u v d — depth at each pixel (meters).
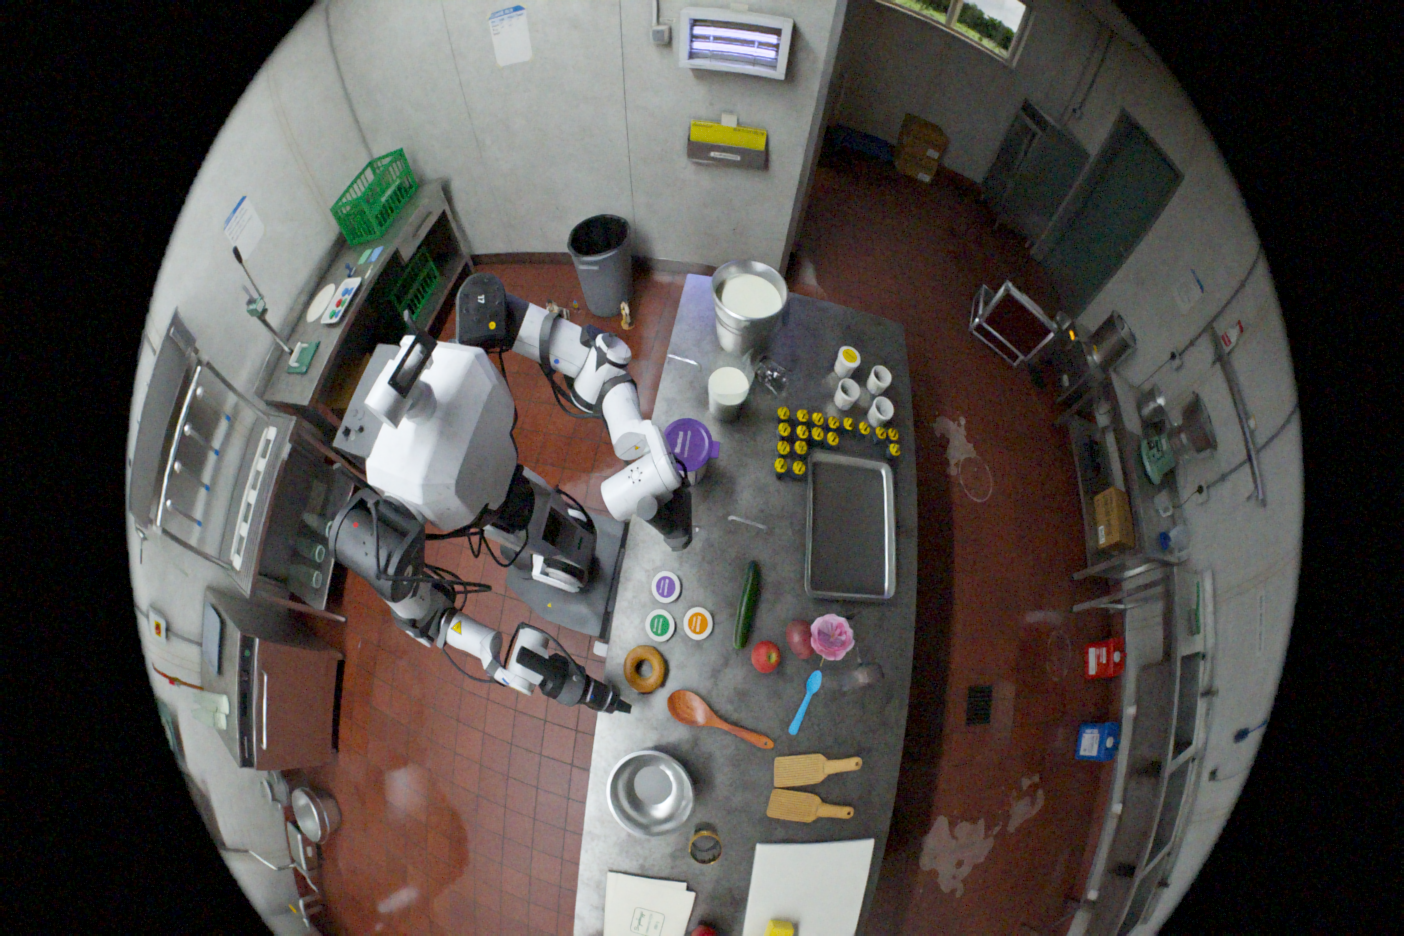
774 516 1.073
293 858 0.885
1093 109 1.511
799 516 1.077
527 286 2.367
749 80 1.294
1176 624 0.983
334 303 1.329
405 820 1.320
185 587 0.597
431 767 1.453
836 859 0.780
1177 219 1.020
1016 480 2.152
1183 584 1.043
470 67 1.135
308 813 1.054
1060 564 1.994
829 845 0.793
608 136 1.609
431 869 1.248
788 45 1.034
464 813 1.402
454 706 1.576
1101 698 1.706
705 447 0.996
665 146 1.656
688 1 0.970
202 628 0.692
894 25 2.039
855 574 1.036
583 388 0.767
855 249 2.657
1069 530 2.074
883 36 2.180
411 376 0.442
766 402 1.177
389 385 0.419
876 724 0.916
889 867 1.442
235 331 0.863
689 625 0.960
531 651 0.700
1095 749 1.432
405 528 0.517
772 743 0.884
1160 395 1.485
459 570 1.788
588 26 1.060
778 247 2.149
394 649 1.617
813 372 1.223
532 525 1.018
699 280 1.316
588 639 1.748
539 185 1.875
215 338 0.721
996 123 2.501
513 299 0.657
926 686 1.753
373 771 1.375
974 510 2.064
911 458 1.156
